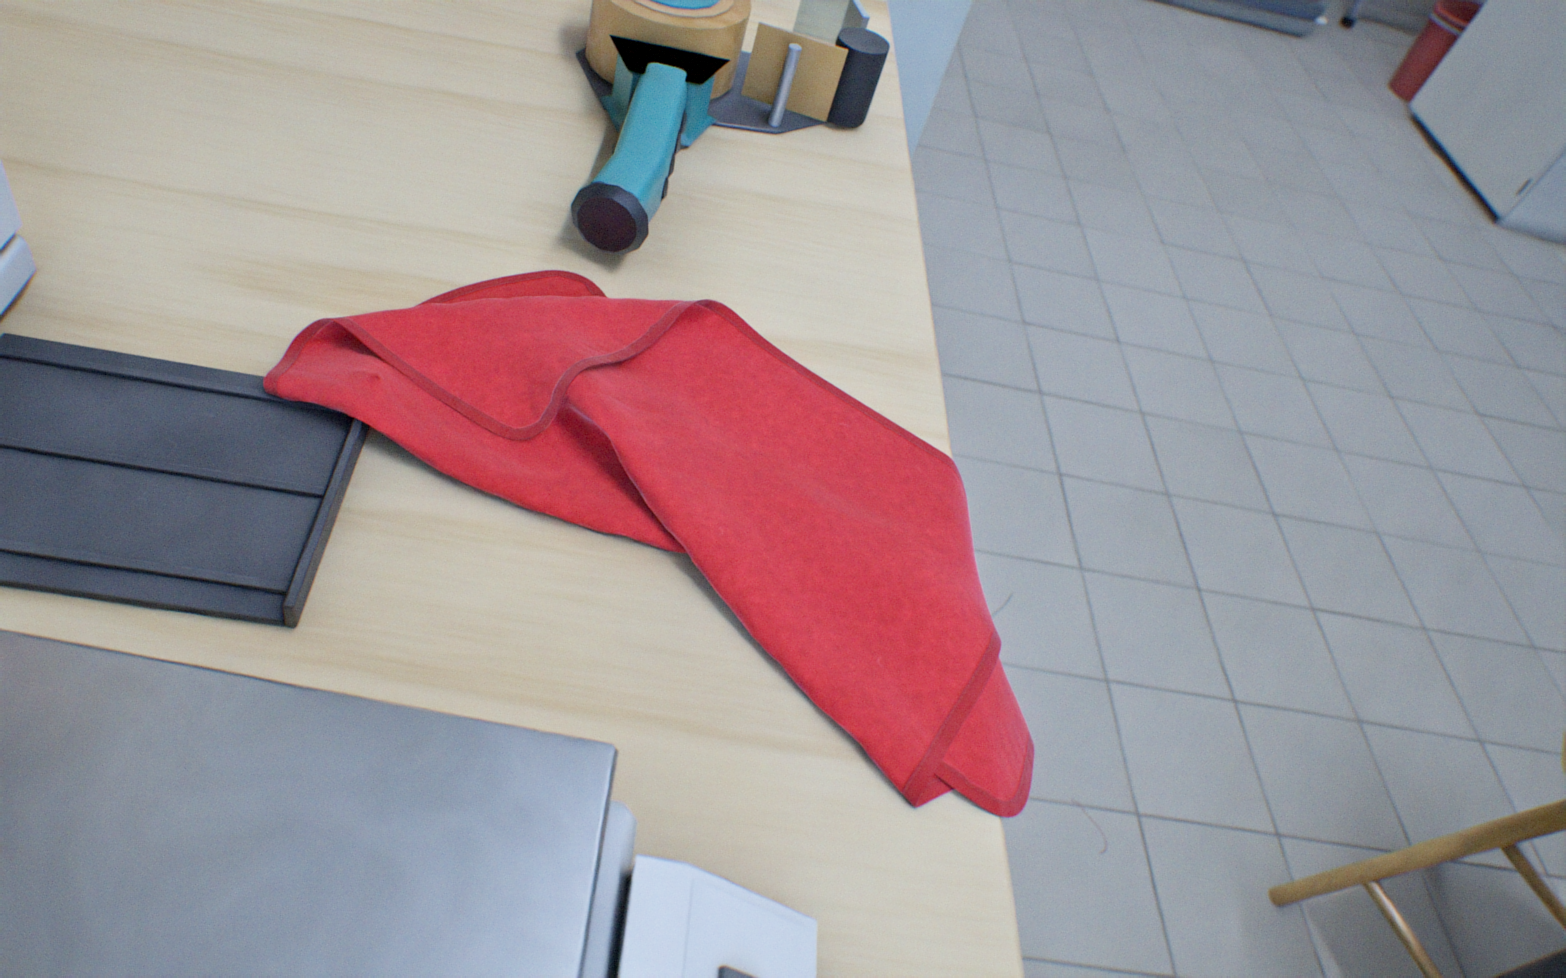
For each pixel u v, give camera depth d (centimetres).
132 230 49.2
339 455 42.1
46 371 42.0
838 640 40.6
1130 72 305.8
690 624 40.5
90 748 28.0
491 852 28.2
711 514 42.4
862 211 62.9
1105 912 128.7
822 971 32.7
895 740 37.8
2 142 51.6
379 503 41.4
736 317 52.4
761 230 59.4
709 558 41.0
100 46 58.8
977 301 211.6
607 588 40.9
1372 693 161.6
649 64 60.8
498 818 28.9
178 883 26.2
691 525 41.6
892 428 50.2
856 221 62.0
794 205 61.8
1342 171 288.9
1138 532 175.5
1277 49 342.9
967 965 33.7
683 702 38.1
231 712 29.4
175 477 39.8
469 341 47.5
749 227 59.4
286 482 40.4
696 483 43.6
